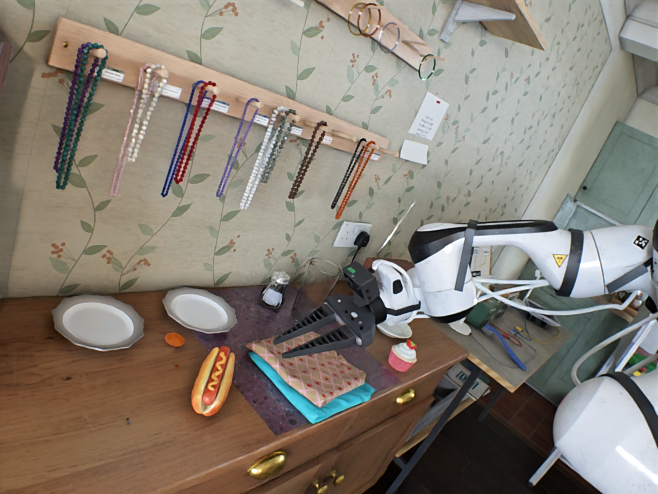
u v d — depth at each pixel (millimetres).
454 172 1612
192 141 804
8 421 502
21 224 657
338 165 1134
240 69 791
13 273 687
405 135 1269
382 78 1070
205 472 580
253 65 805
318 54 895
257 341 872
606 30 1998
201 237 944
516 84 1594
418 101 1224
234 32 742
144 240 845
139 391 658
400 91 1145
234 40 750
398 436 1374
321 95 964
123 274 851
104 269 814
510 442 2461
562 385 3106
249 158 920
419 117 1266
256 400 758
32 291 728
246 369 824
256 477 745
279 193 1039
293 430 730
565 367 3099
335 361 964
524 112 1780
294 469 897
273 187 1015
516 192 2235
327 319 813
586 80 2144
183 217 883
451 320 775
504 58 1430
